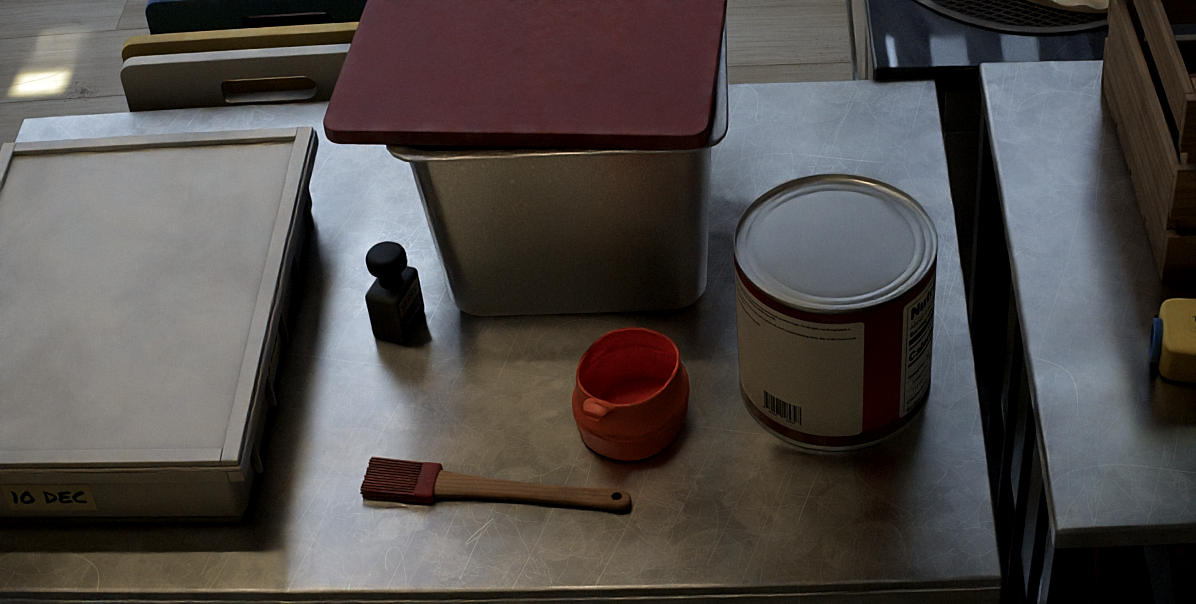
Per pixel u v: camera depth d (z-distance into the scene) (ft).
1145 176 5.307
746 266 4.841
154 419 4.936
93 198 5.596
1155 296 5.166
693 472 5.025
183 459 4.803
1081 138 5.656
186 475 4.824
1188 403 4.881
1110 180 5.514
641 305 5.403
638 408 4.941
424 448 5.153
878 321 4.739
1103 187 5.495
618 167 5.023
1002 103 5.796
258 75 6.293
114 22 11.703
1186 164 4.939
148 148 5.743
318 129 6.161
